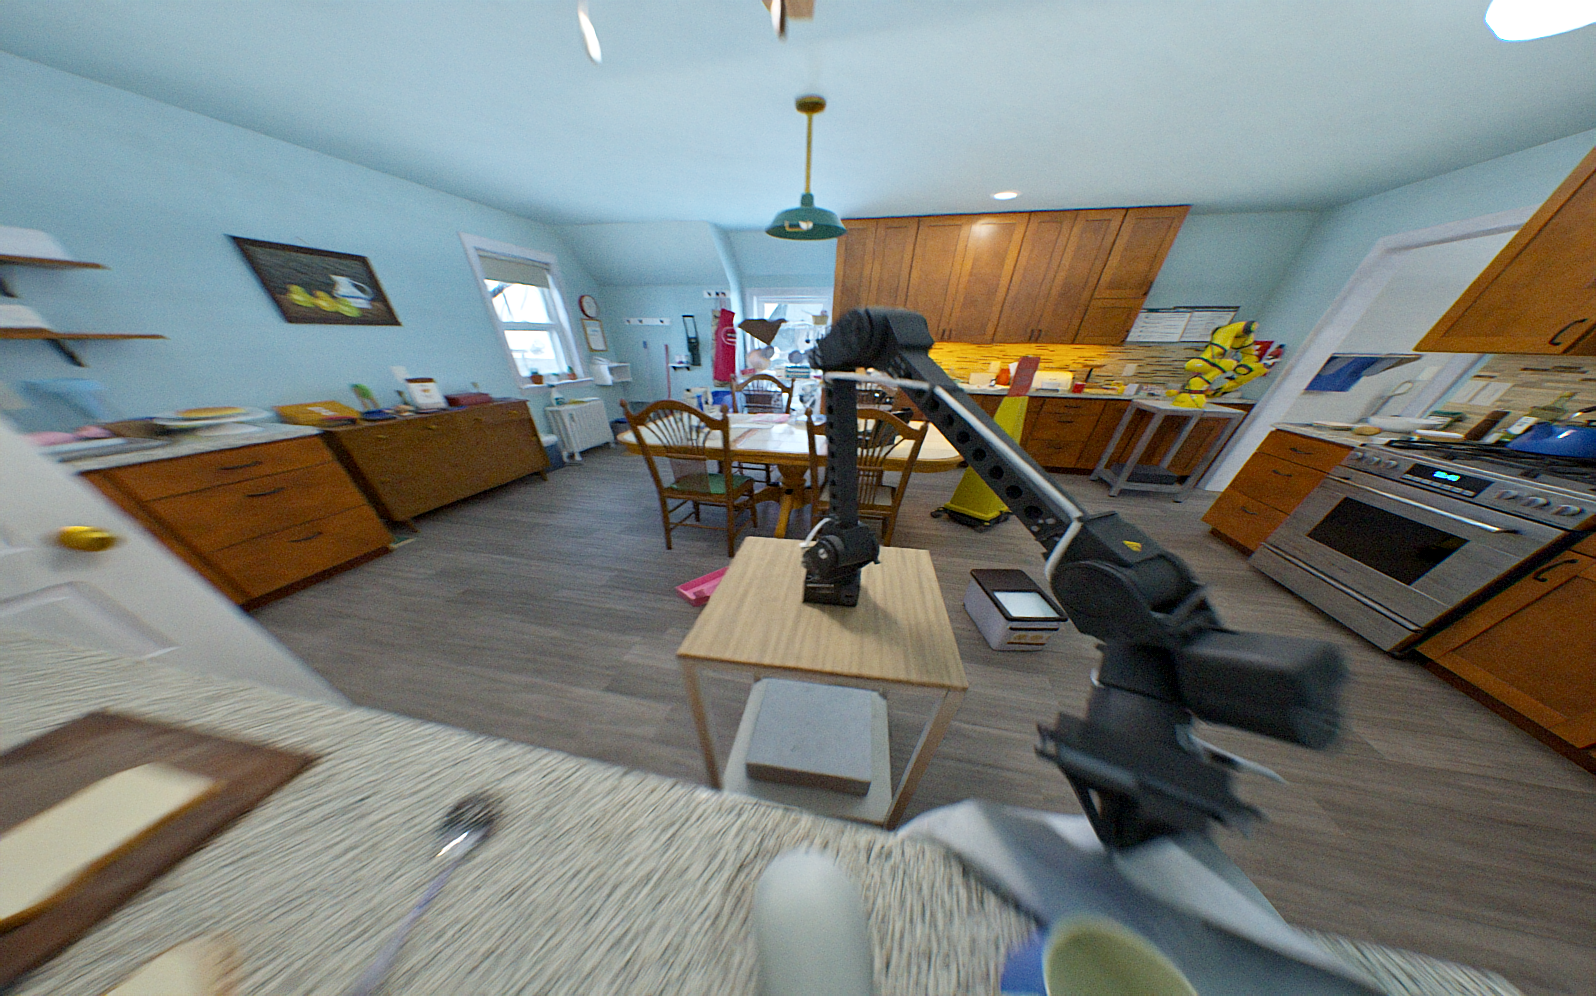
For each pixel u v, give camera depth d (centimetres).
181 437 160.4
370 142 200.8
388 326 253.9
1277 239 296.0
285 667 110.1
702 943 28.8
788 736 103.9
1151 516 289.9
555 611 182.2
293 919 29.7
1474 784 115.5
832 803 97.0
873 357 45.6
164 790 35.7
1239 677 23.5
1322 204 271.2
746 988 26.8
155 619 88.7
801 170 227.4
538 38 128.4
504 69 143.8
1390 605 158.8
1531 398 176.5
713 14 117.9
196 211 179.9
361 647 160.0
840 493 60.6
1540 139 182.4
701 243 350.1
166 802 34.8
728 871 32.6
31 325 143.7
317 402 221.8
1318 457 198.5
